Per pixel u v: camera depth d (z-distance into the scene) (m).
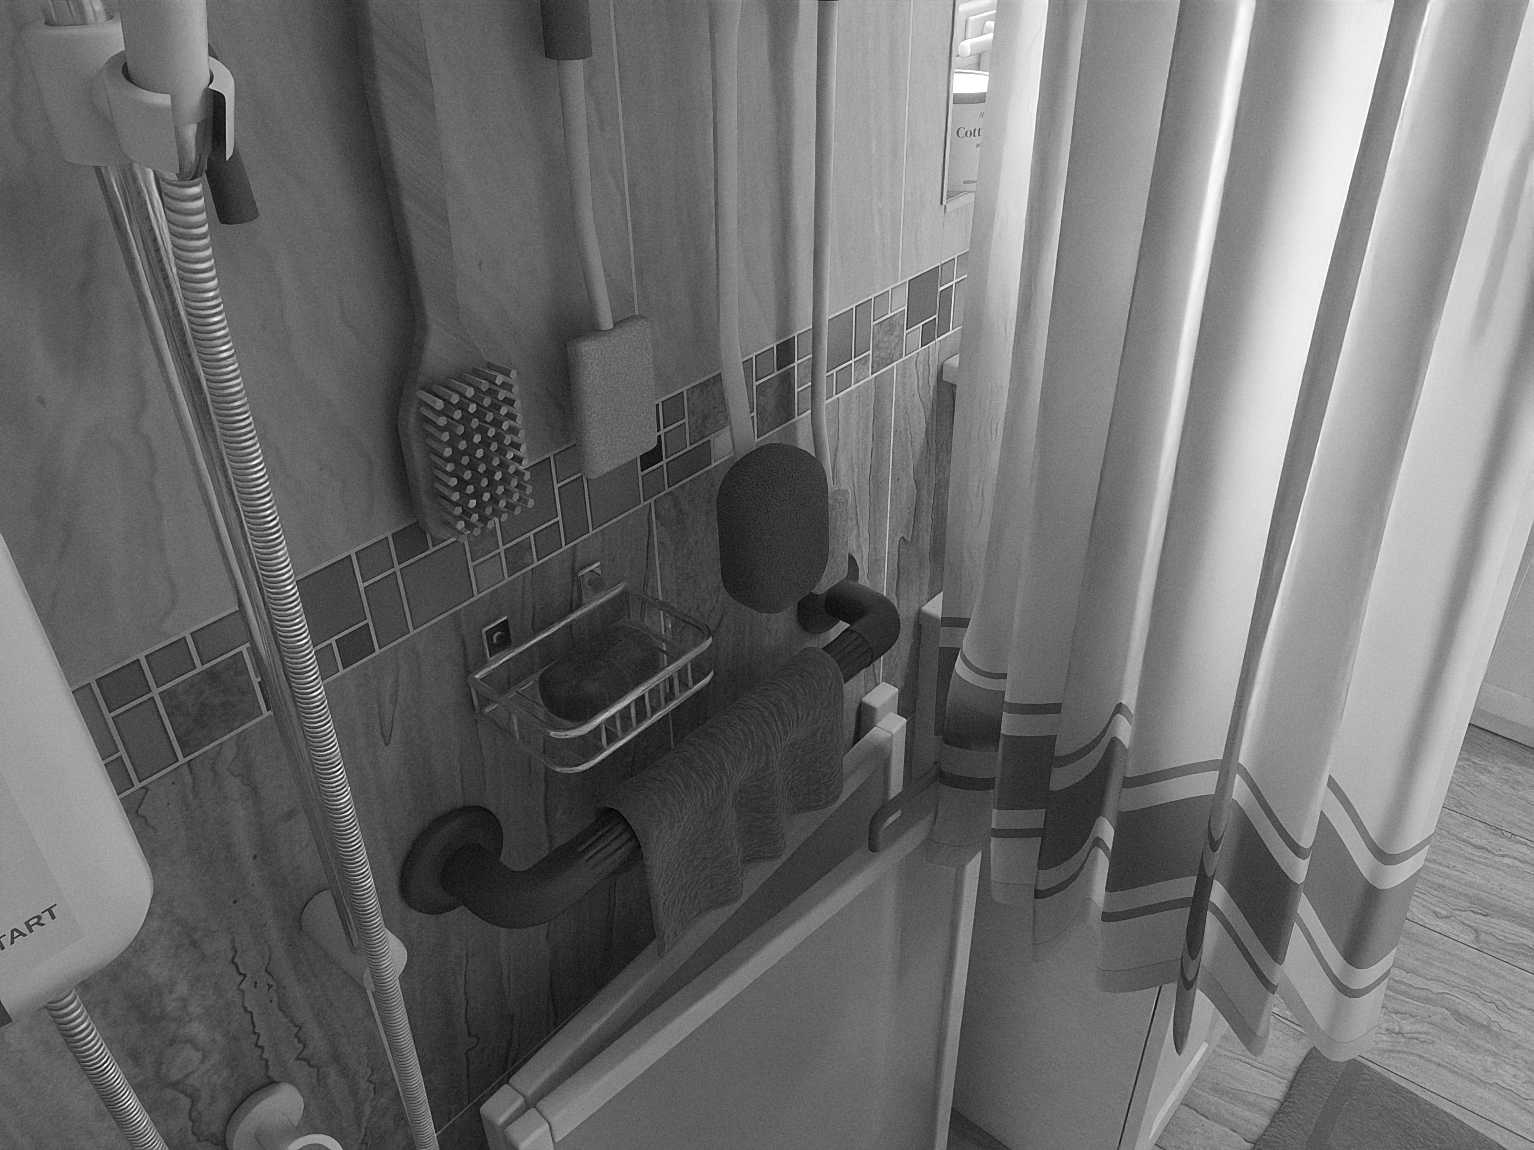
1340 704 0.779
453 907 0.857
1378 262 0.692
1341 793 0.897
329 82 0.583
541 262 0.722
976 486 1.001
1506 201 0.643
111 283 0.540
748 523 0.839
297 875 0.749
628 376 0.755
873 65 0.894
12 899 0.506
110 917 0.552
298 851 0.743
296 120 0.577
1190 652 0.858
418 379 0.653
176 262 0.465
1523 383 0.644
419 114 0.591
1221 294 0.703
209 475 0.541
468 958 0.909
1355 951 0.906
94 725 0.610
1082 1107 1.482
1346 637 0.752
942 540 1.262
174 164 0.422
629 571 0.889
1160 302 0.753
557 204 0.716
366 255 0.632
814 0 0.821
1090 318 0.790
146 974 0.689
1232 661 0.874
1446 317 0.709
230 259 0.577
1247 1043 0.994
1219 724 0.906
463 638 0.785
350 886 0.661
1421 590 0.762
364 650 0.725
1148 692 0.867
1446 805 2.141
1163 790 0.928
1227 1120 1.660
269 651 0.598
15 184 0.497
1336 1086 1.686
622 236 0.764
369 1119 0.888
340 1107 0.858
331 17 0.572
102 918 0.547
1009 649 0.999
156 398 0.574
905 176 0.976
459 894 0.818
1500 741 2.275
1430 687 0.761
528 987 0.982
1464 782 2.188
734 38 0.719
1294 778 0.840
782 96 0.831
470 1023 0.939
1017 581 0.961
